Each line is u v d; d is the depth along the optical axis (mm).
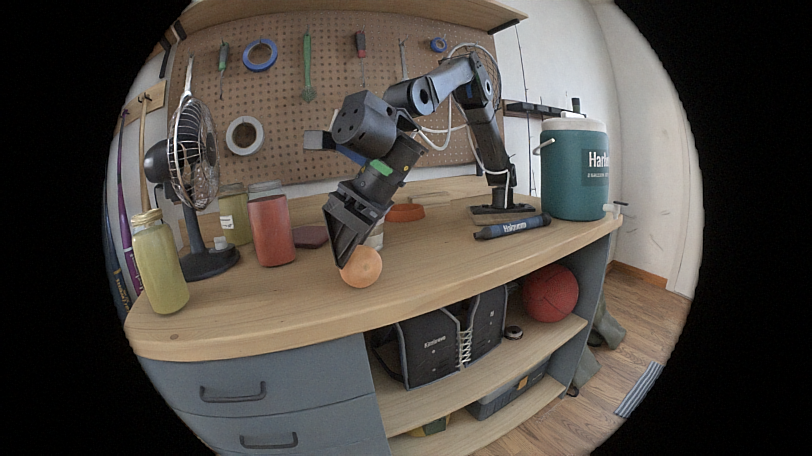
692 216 1086
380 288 418
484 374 677
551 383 932
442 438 772
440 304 410
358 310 359
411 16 846
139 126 547
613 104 1599
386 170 368
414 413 568
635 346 1017
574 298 762
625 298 1509
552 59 1220
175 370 261
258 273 491
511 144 1181
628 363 923
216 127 675
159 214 313
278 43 693
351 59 803
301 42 723
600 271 752
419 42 882
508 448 726
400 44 846
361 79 833
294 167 807
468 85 541
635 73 1350
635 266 1743
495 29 937
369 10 779
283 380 343
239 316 338
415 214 798
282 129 767
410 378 642
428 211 905
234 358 307
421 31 875
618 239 1912
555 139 640
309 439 383
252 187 476
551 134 650
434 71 460
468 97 559
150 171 402
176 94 582
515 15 793
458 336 666
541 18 1145
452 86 441
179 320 304
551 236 567
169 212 672
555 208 687
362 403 411
